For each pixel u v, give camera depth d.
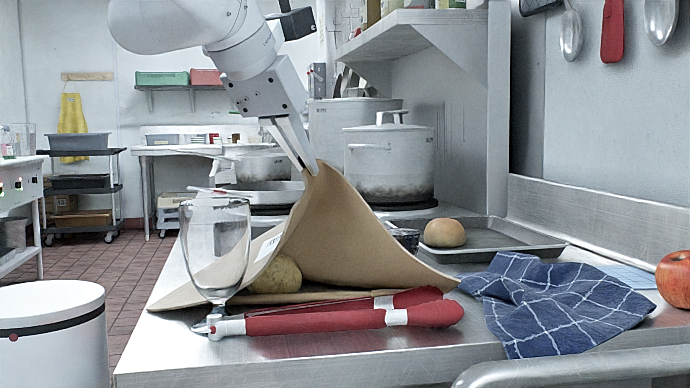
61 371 1.553
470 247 1.152
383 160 1.559
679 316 0.746
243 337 0.701
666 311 0.765
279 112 0.753
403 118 2.192
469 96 1.575
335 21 4.012
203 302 0.765
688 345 0.599
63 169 6.602
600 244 1.107
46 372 1.532
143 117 6.683
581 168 1.237
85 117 6.583
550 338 0.679
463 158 1.633
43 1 6.392
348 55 2.081
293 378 0.639
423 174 1.594
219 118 6.821
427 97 1.914
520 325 0.691
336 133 1.968
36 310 1.524
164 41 0.605
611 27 1.075
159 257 5.364
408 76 2.111
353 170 1.608
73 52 6.493
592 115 1.192
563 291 0.821
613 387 0.913
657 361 0.582
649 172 1.034
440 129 1.805
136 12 0.594
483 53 1.451
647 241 0.980
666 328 0.708
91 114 6.590
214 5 0.562
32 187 4.422
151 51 0.629
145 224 6.110
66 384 1.563
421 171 1.588
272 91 0.733
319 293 0.815
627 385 0.916
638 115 1.057
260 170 1.977
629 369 0.577
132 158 6.710
